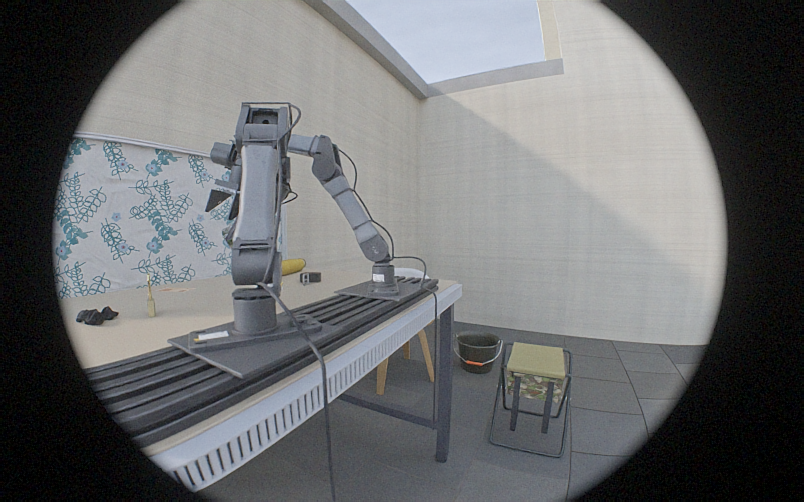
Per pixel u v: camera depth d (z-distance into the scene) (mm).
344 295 732
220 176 1207
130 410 222
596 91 2307
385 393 1695
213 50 1155
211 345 363
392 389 1740
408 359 2160
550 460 1081
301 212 1683
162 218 1004
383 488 990
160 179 990
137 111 926
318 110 1775
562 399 1223
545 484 946
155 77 962
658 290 2173
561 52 2438
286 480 1009
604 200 2353
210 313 674
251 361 340
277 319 480
